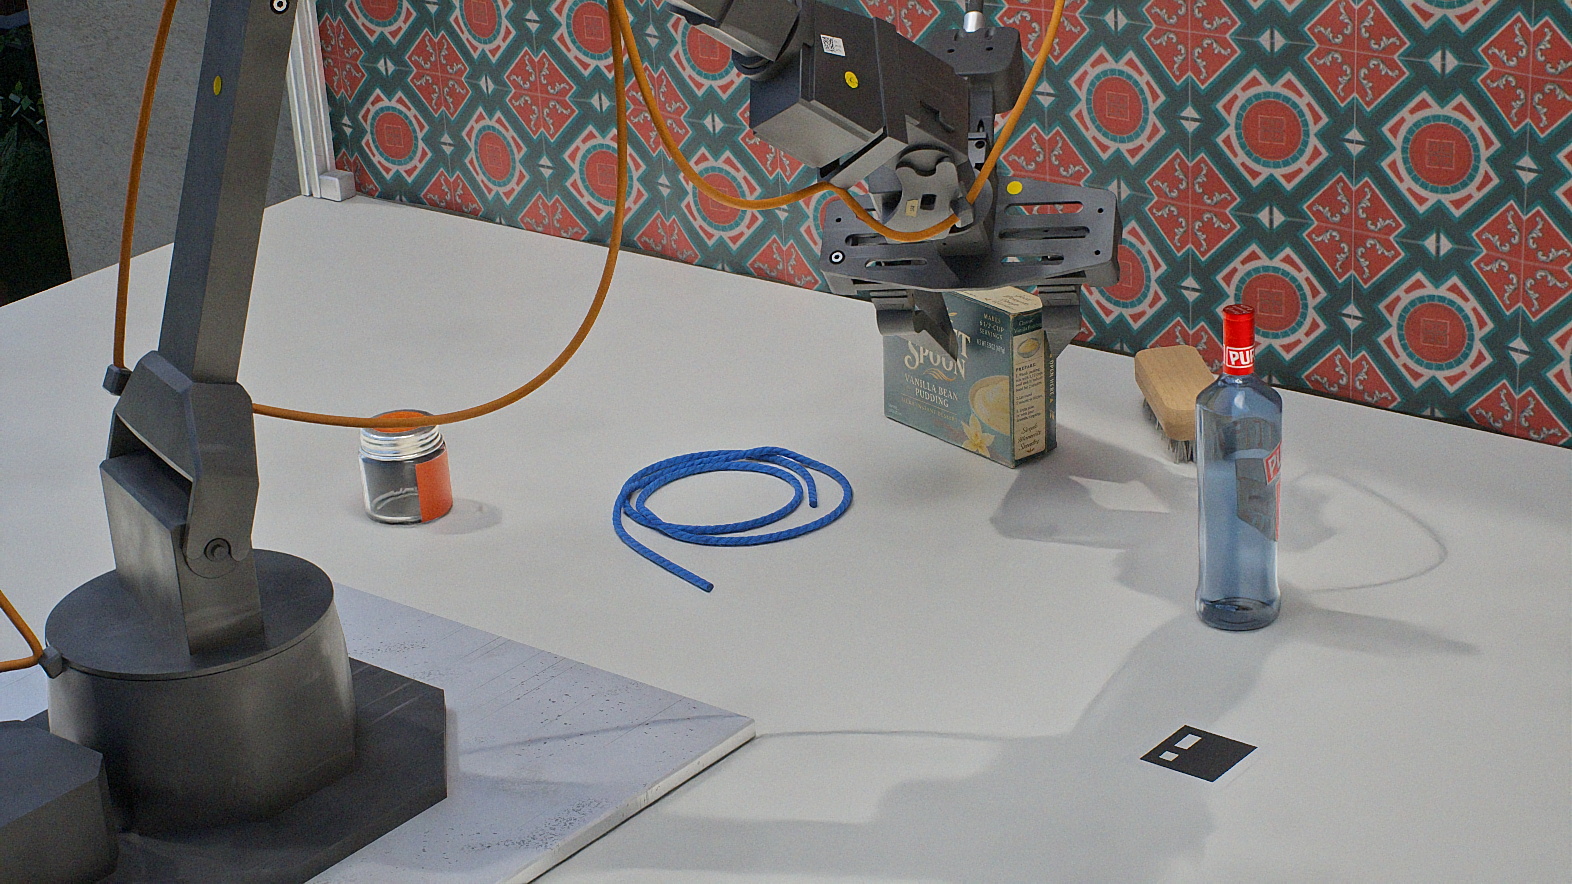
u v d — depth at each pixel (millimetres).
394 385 1721
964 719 1292
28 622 1445
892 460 1570
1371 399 1602
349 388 1721
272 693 1196
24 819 1132
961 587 1418
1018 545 1459
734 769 1262
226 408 1179
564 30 1896
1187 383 1555
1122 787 1227
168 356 1201
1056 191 1446
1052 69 1665
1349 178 1563
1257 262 1616
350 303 1863
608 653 1374
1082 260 1423
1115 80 1638
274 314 1852
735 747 1276
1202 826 1193
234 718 1188
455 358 1757
